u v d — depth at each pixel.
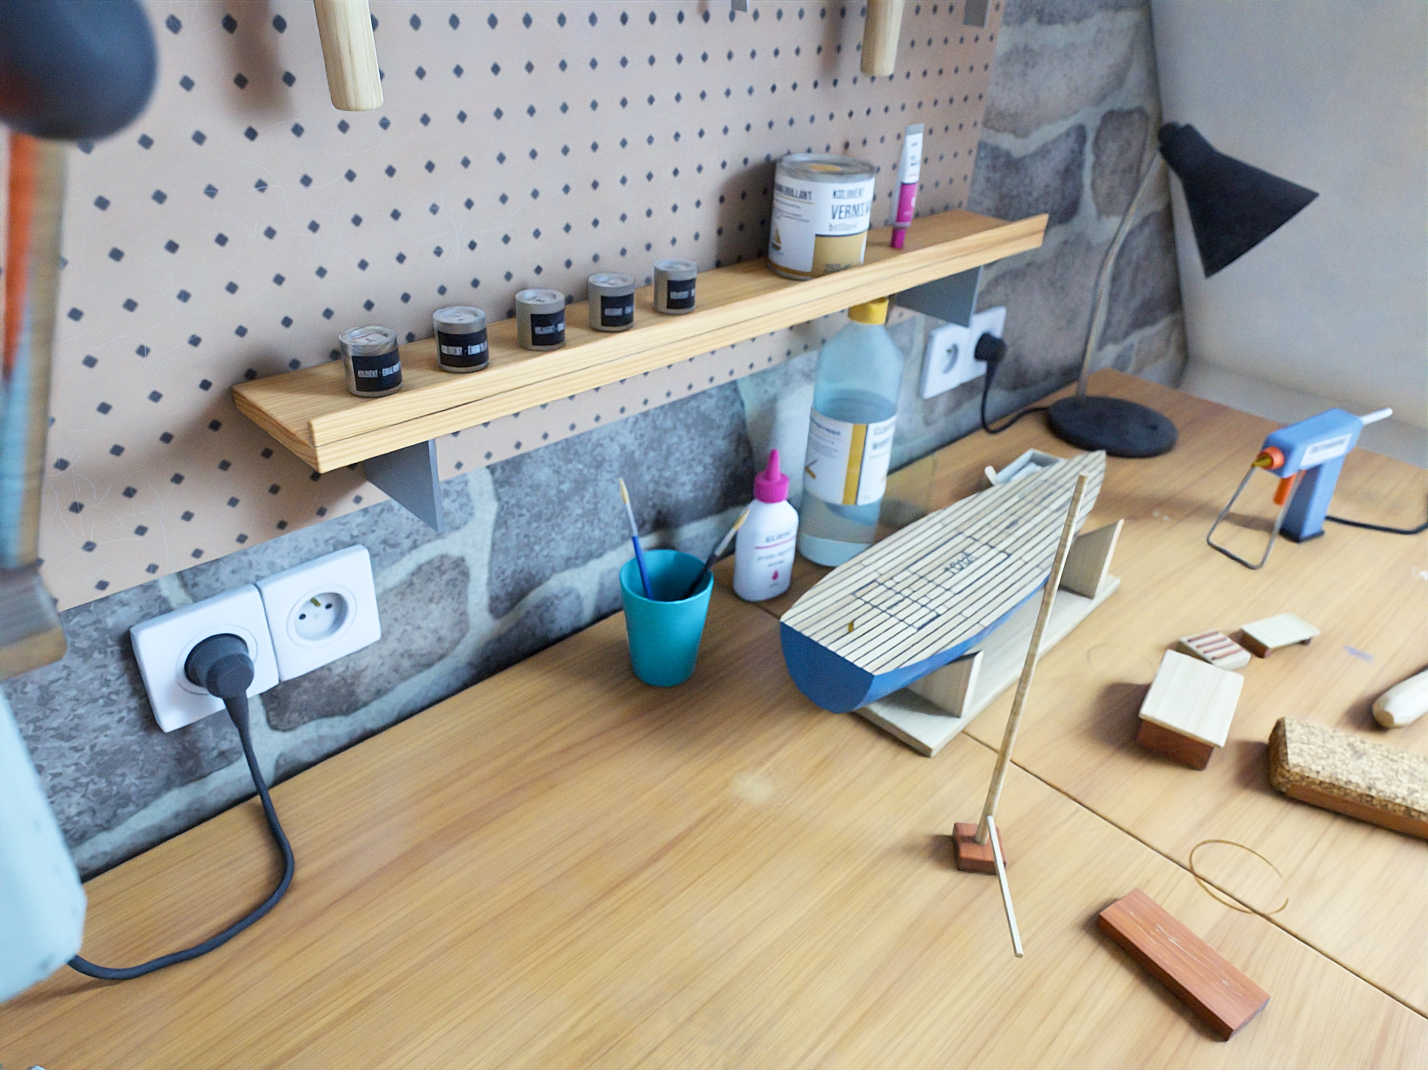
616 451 0.855
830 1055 0.561
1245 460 1.242
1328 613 0.964
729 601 0.927
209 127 0.500
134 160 0.483
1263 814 0.736
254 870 0.647
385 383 0.551
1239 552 1.052
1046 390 1.445
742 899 0.646
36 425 0.194
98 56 0.145
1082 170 1.245
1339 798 0.733
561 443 0.805
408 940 0.609
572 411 0.749
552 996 0.582
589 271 0.706
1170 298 1.643
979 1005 0.592
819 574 0.974
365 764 0.730
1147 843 0.707
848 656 0.704
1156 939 0.625
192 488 0.567
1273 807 0.742
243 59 0.498
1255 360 1.720
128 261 0.498
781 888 0.655
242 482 0.587
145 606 0.616
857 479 0.927
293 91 0.520
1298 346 1.616
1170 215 1.500
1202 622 0.939
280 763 0.738
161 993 0.574
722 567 0.976
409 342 0.627
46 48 0.141
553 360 0.584
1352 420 1.003
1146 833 0.713
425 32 0.556
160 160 0.491
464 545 0.777
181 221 0.508
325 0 0.473
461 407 0.551
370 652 0.754
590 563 0.891
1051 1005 0.595
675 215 0.742
